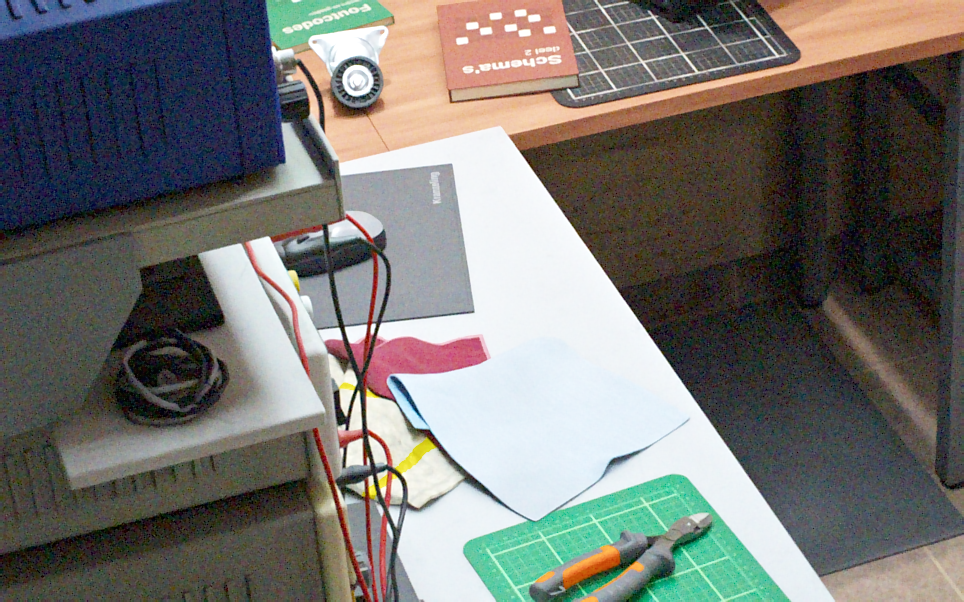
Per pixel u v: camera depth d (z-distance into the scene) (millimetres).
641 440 2396
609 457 2363
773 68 3002
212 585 1294
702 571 2234
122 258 1163
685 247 3805
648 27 3100
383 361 2462
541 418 2436
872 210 3779
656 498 2323
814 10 3115
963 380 3360
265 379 1223
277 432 1196
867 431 3575
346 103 2962
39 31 1109
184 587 1289
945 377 3371
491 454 2382
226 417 1200
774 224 3836
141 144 1153
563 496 2332
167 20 1126
